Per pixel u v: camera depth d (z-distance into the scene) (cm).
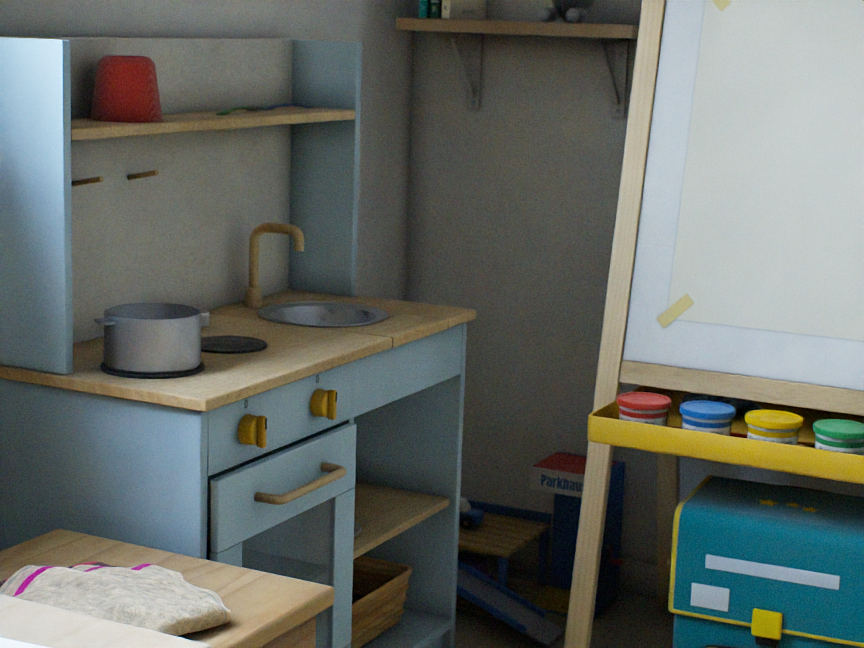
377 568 259.6
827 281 229.9
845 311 228.6
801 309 231.4
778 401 231.9
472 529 288.5
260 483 199.2
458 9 280.1
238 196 247.3
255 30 251.7
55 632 125.0
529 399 299.8
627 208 243.1
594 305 290.9
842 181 229.5
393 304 253.2
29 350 198.7
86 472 197.6
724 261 236.6
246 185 249.0
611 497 280.6
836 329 229.1
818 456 215.4
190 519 191.4
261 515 200.3
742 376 234.4
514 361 300.0
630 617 282.3
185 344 198.0
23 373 198.7
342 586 221.6
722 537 230.3
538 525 292.1
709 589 232.2
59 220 193.4
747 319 234.8
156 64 225.1
